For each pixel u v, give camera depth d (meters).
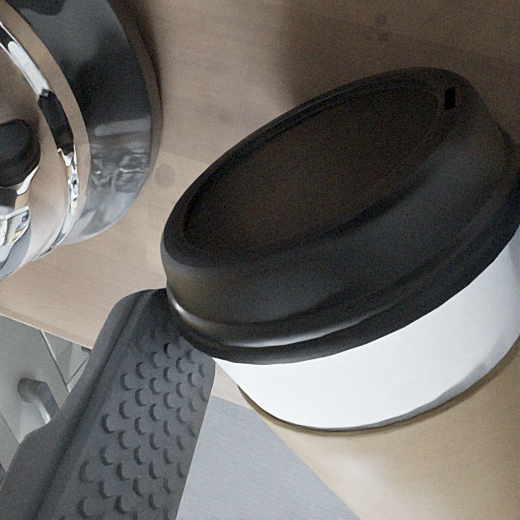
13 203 0.112
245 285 0.079
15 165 0.109
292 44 0.122
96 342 0.104
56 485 0.078
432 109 0.089
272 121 0.120
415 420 0.088
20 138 0.108
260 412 0.104
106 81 0.126
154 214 0.162
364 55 0.119
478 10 0.107
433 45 0.113
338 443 0.094
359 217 0.073
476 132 0.079
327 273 0.074
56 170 0.119
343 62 0.121
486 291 0.080
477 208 0.077
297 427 0.098
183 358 0.111
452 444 0.092
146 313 0.105
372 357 0.079
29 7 0.114
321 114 0.115
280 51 0.124
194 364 0.114
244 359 0.084
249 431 1.740
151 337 0.104
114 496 0.085
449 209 0.075
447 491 0.101
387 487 0.101
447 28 0.110
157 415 0.098
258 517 2.017
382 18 0.113
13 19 0.108
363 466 0.097
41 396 0.853
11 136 0.107
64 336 0.211
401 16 0.112
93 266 0.183
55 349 0.931
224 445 1.827
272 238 0.084
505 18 0.106
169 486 0.095
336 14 0.116
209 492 2.028
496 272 0.080
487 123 0.083
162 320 0.109
